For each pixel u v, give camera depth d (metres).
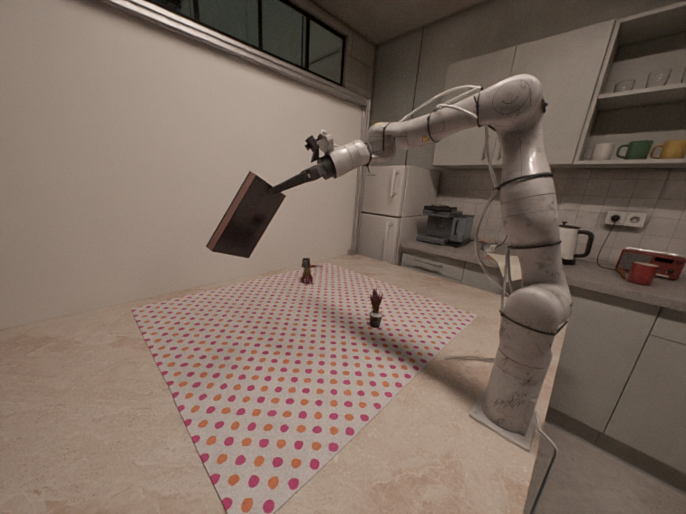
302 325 0.958
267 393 0.642
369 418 0.589
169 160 1.049
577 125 1.375
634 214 1.448
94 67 0.845
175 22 0.936
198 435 0.528
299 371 0.723
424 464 0.500
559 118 1.420
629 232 1.506
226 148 1.192
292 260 1.630
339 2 1.917
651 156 1.326
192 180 1.125
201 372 0.699
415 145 0.667
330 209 1.759
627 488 1.197
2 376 0.653
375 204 2.013
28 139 0.785
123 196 0.974
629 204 1.490
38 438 0.508
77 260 0.927
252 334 0.885
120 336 0.839
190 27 0.970
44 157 0.816
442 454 0.521
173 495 0.430
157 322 0.924
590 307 1.261
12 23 0.717
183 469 0.469
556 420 1.486
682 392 1.097
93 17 0.818
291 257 1.619
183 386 0.649
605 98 1.321
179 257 1.163
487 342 0.923
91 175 0.900
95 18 0.821
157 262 1.106
